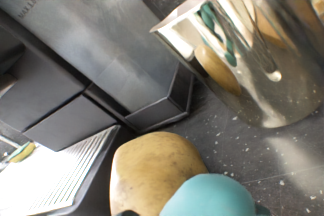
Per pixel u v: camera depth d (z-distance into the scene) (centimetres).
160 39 14.8
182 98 28.3
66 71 25.4
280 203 13.6
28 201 26.9
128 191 12.8
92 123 30.4
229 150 20.0
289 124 17.6
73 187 22.1
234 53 13.2
